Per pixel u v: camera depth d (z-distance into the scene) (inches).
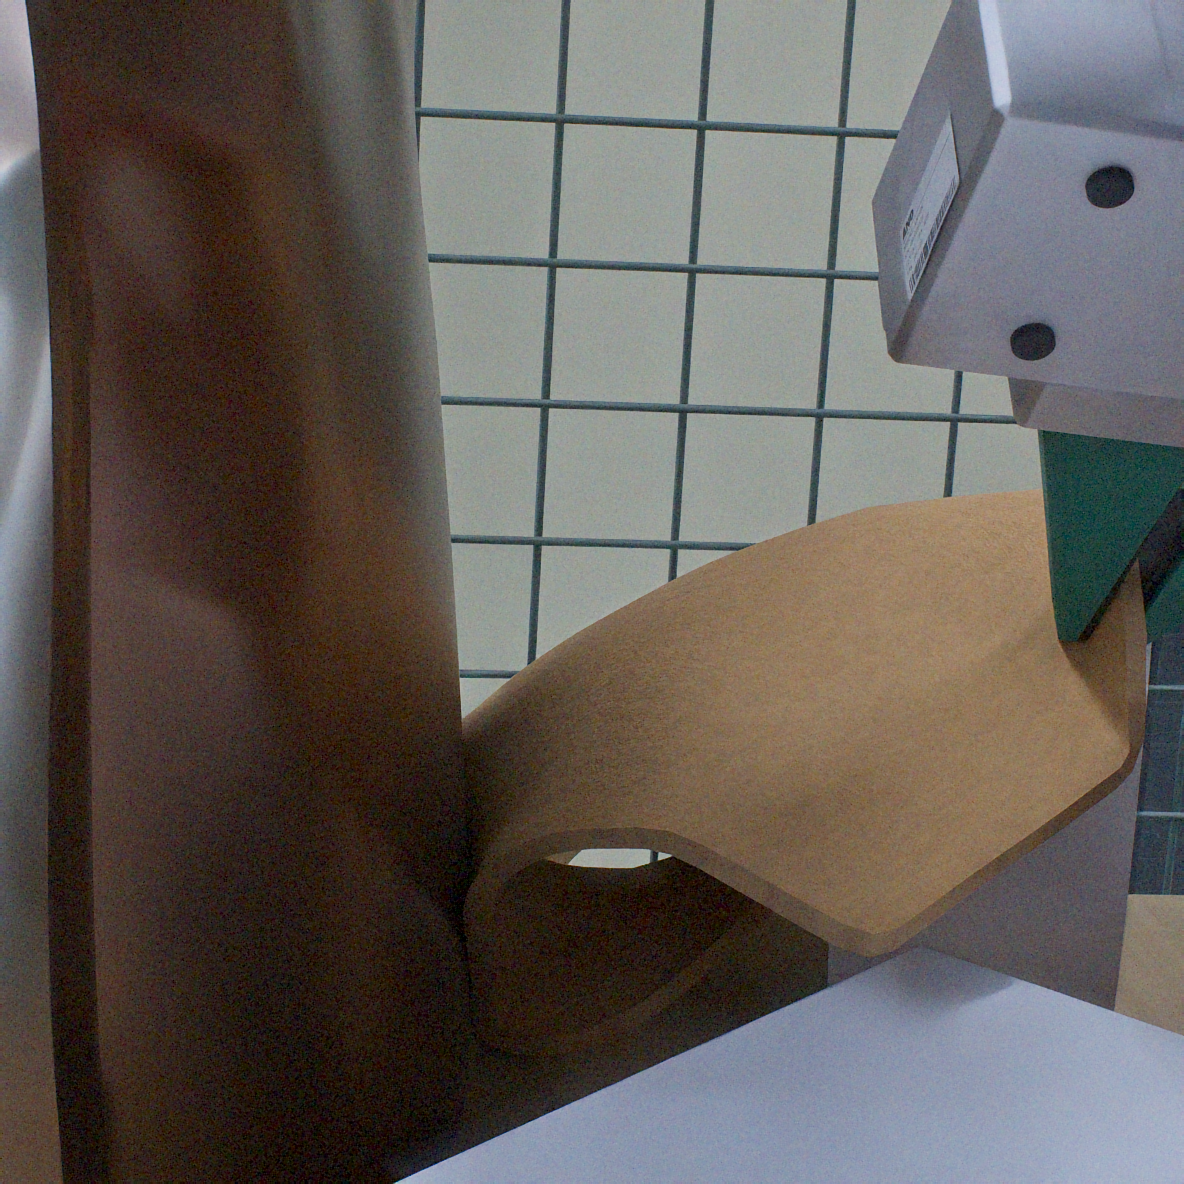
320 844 14.54
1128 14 13.37
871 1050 13.57
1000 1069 13.43
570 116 35.92
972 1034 13.84
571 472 88.10
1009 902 17.05
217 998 14.30
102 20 12.11
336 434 14.28
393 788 15.13
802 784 15.06
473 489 87.87
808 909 13.94
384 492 14.87
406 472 15.22
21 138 12.35
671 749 15.33
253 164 13.00
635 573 89.18
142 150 12.39
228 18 12.69
